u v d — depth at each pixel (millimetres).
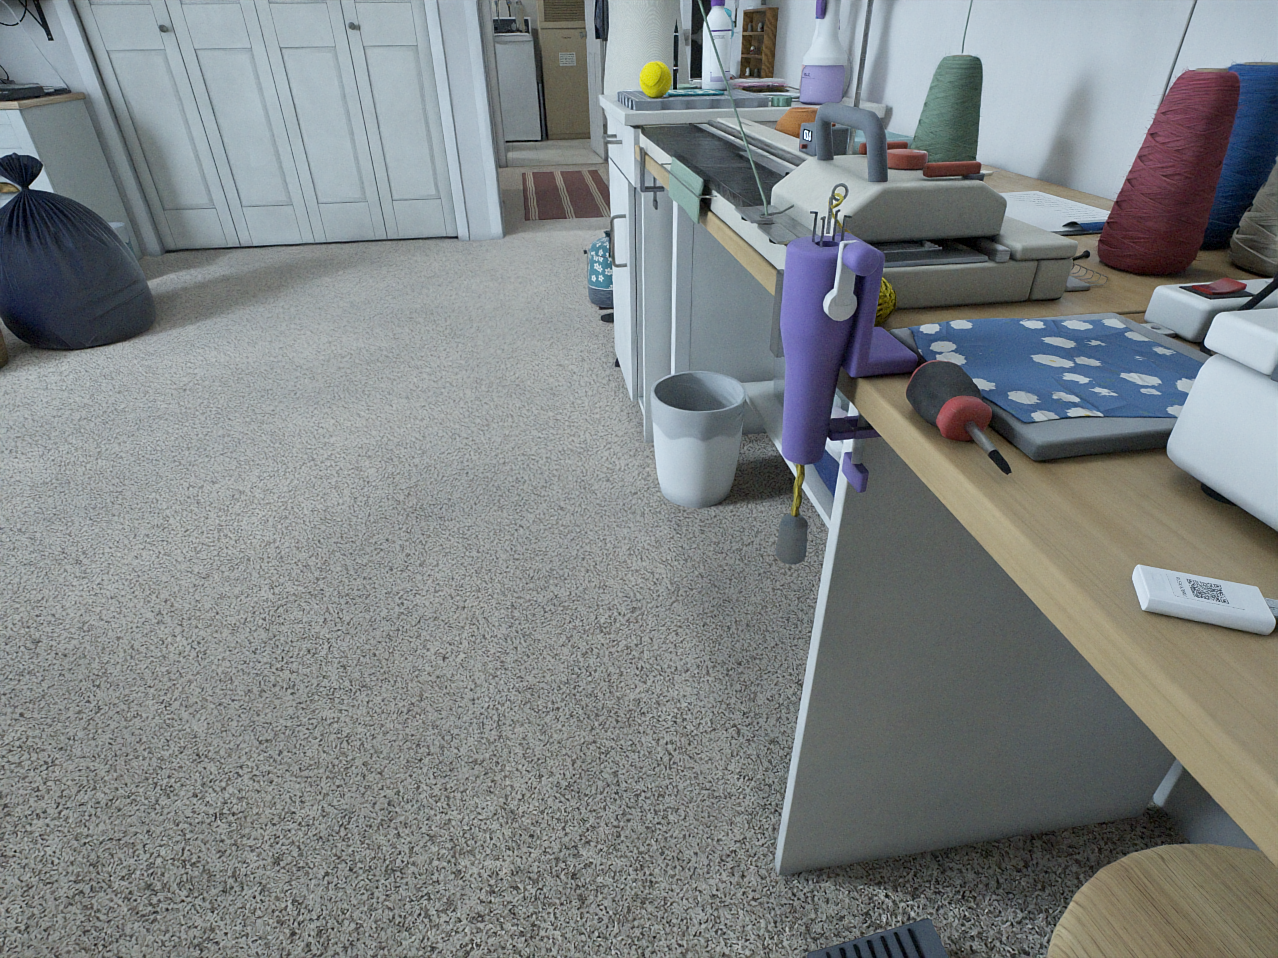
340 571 1470
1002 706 803
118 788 1050
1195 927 455
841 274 433
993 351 486
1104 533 333
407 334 2628
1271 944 447
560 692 1192
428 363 2391
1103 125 995
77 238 2412
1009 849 956
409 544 1548
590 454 1864
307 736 1129
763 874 936
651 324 1730
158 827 996
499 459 1847
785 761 1074
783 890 911
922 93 1433
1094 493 362
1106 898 471
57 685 1222
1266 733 238
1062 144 1074
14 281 2354
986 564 676
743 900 907
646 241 1622
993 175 1134
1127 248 671
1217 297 521
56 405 2157
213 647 1296
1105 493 361
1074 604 301
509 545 1535
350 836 987
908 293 590
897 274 580
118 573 1472
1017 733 836
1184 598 283
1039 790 913
